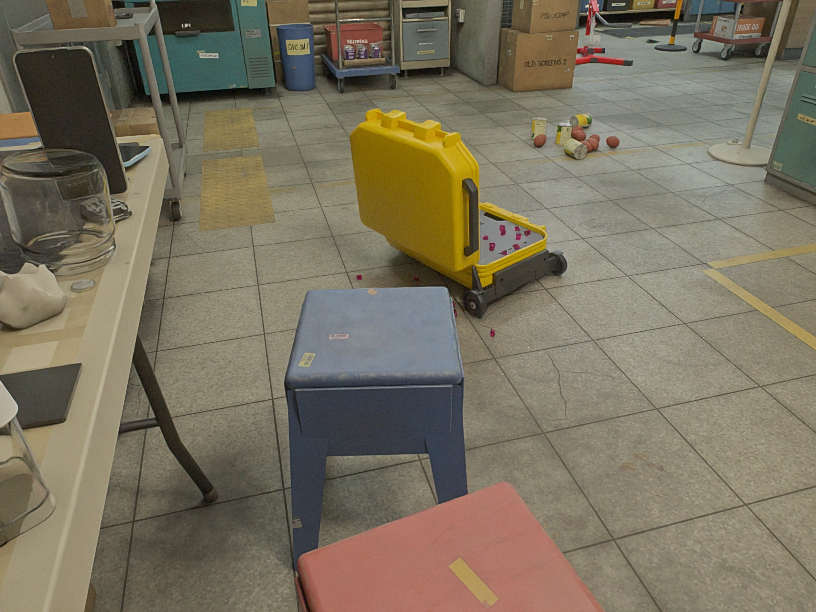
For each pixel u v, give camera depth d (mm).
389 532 674
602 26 6939
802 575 1089
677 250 2174
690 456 1336
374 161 1809
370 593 613
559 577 624
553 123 3591
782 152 2601
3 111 1931
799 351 1653
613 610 1039
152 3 2569
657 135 3352
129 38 2083
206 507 1240
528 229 2029
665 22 6976
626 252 2168
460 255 1698
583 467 1314
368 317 1048
